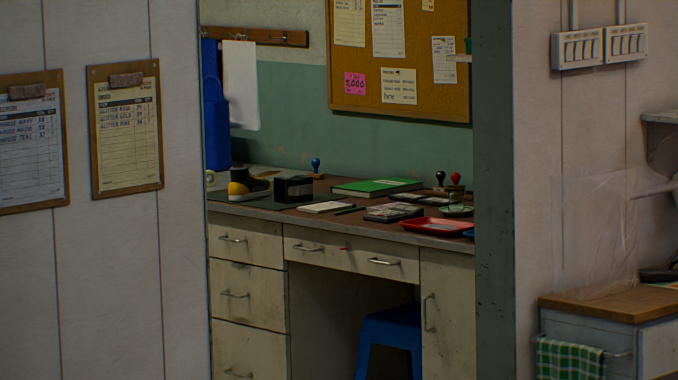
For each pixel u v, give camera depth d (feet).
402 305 19.404
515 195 14.793
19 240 11.628
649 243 16.056
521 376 15.075
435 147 19.906
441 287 17.351
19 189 11.566
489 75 14.762
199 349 12.722
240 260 19.420
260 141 21.960
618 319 14.471
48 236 11.774
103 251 12.081
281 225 18.874
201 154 12.556
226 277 19.626
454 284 17.224
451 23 19.423
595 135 15.401
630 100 15.670
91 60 11.859
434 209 18.716
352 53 20.556
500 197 14.853
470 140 19.525
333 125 21.013
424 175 20.082
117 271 12.175
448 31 19.469
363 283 19.740
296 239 18.737
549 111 14.970
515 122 14.702
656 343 14.551
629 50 15.420
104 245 12.081
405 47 19.954
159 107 12.250
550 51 14.902
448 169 19.811
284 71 21.487
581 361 14.581
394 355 20.178
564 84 15.062
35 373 11.816
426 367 17.638
